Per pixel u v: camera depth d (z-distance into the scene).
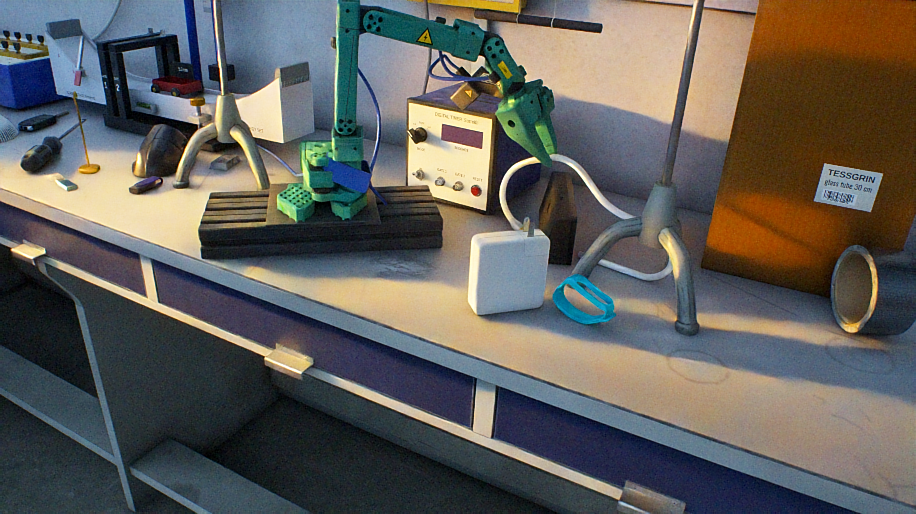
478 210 0.948
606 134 1.046
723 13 0.900
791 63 0.704
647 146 1.022
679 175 1.015
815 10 0.674
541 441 0.679
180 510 1.366
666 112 0.989
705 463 0.595
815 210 0.752
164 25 1.419
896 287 0.660
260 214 0.831
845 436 0.566
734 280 0.815
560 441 0.667
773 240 0.786
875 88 0.677
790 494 0.566
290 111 1.098
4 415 1.586
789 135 0.733
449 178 0.953
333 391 1.553
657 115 0.997
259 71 1.339
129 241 0.864
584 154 1.077
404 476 1.484
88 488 1.402
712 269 0.833
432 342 0.672
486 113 0.886
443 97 0.957
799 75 0.705
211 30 1.359
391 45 1.170
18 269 2.101
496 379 0.651
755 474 0.553
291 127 1.110
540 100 0.795
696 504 0.617
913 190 0.699
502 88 0.766
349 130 0.763
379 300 0.738
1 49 1.383
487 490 1.457
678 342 0.688
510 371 0.639
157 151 1.039
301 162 0.862
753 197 0.777
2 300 2.048
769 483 0.571
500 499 1.436
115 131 1.244
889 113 0.681
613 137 1.043
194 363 1.404
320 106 1.298
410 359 0.724
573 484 1.309
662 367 0.648
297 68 1.087
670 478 0.620
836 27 0.672
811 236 0.765
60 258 1.008
